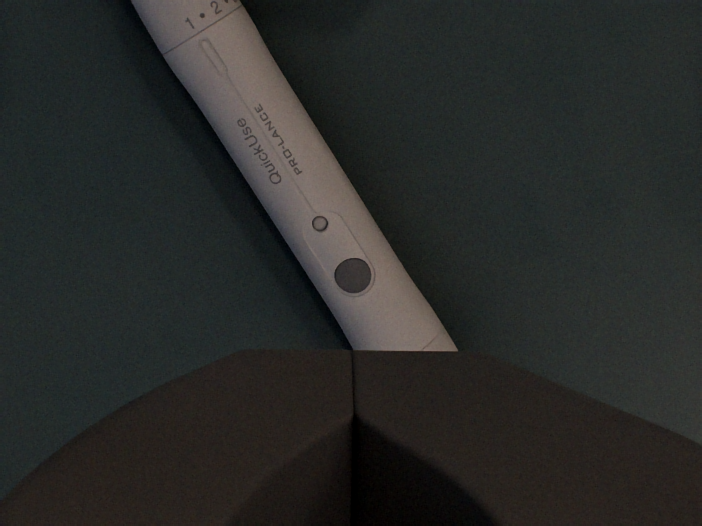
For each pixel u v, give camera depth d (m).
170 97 0.239
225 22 0.219
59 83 0.238
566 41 0.238
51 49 0.236
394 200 0.245
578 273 0.250
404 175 0.244
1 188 0.243
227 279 0.249
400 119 0.241
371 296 0.232
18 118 0.239
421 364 0.125
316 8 0.235
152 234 0.246
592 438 0.101
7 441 0.257
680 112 0.242
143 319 0.251
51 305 0.250
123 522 0.084
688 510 0.086
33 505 0.086
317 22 0.236
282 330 0.252
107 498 0.087
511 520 0.085
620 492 0.089
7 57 0.236
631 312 0.252
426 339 0.236
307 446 0.099
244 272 0.248
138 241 0.246
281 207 0.229
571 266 0.250
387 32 0.237
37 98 0.238
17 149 0.241
